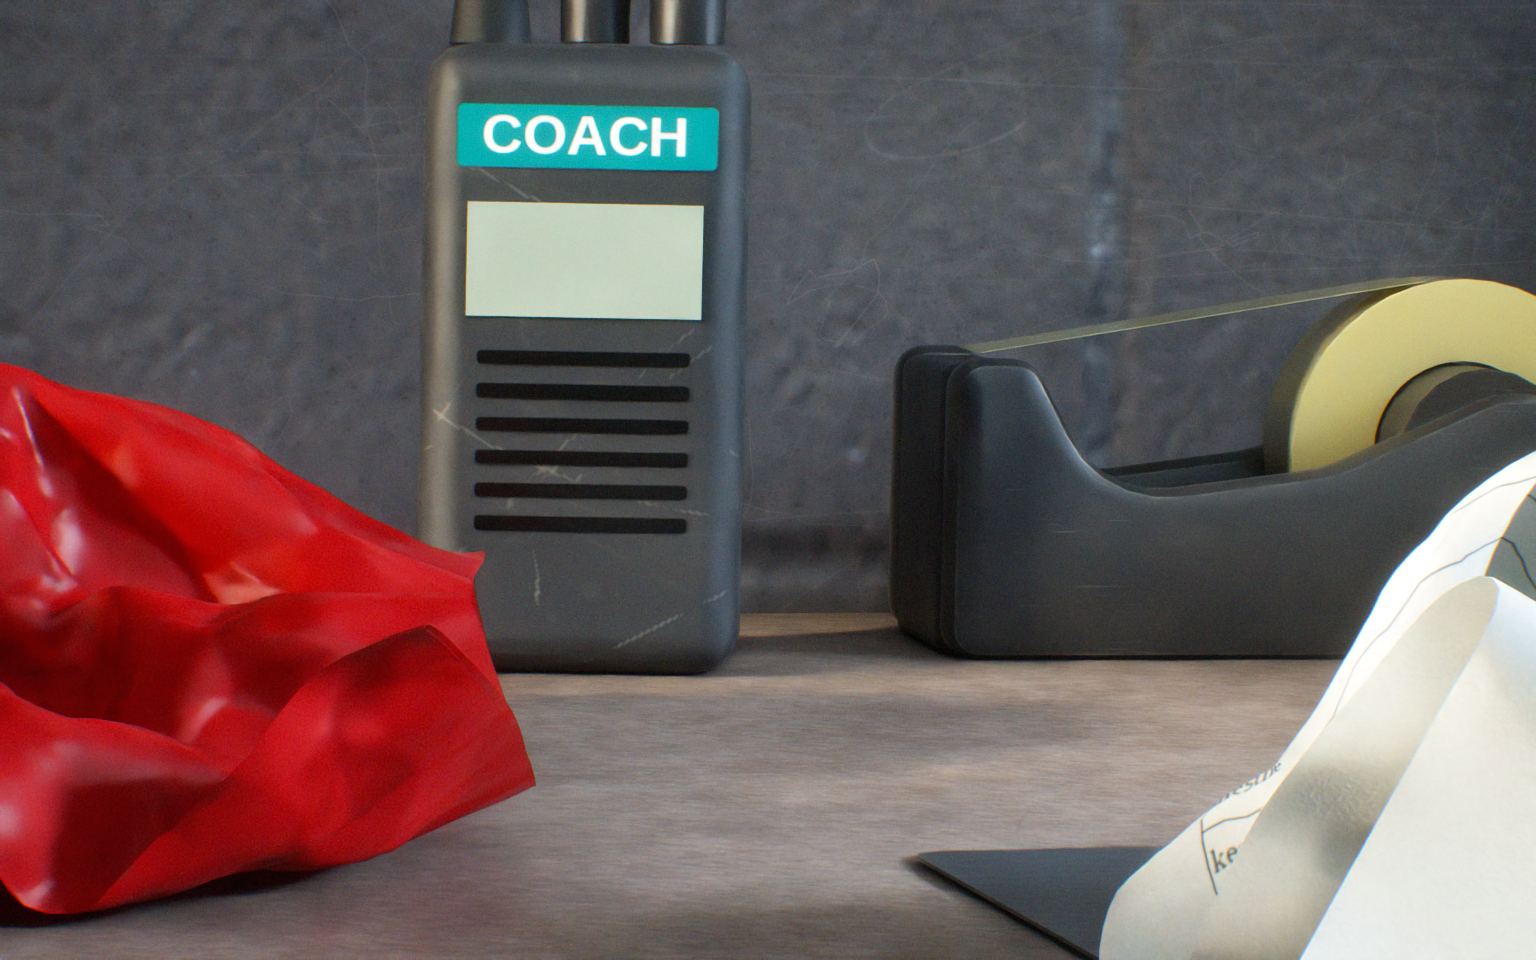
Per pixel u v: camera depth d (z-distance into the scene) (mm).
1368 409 828
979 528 796
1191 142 892
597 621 762
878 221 877
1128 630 803
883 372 880
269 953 503
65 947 503
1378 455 811
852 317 877
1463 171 907
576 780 643
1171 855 472
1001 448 796
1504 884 417
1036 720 720
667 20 765
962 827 607
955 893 554
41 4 832
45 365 839
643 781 644
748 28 867
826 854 582
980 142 881
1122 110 888
